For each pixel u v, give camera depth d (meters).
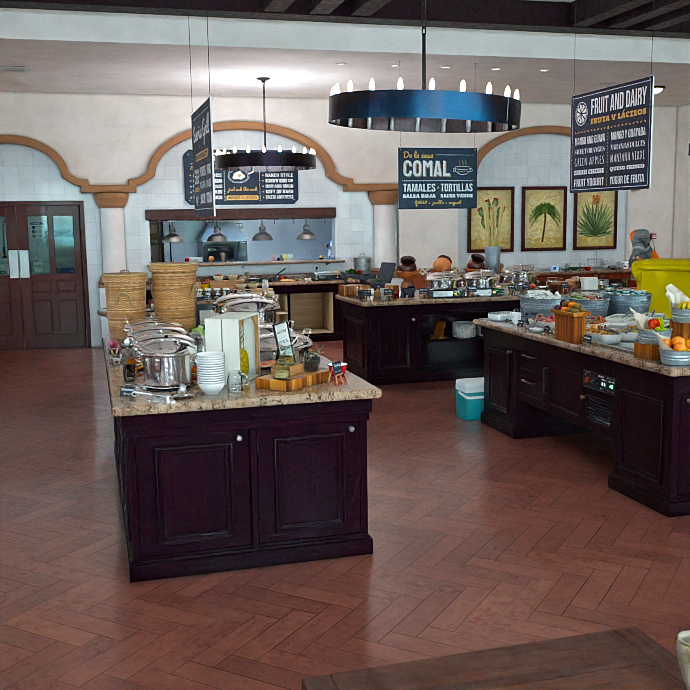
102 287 12.740
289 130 13.239
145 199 13.039
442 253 14.296
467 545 5.021
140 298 6.870
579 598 4.308
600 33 9.922
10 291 12.734
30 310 12.829
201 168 5.976
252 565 4.737
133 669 3.691
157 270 6.844
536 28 9.604
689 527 5.254
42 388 9.939
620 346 6.226
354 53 9.798
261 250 17.226
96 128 12.633
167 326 6.039
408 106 5.480
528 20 9.430
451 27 9.488
